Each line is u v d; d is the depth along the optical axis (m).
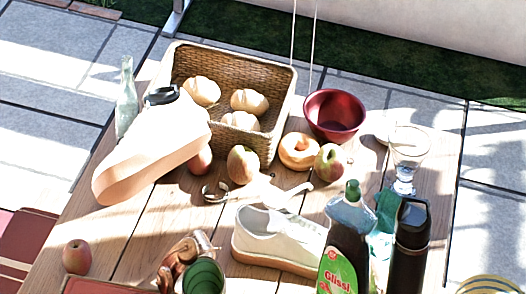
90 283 2.096
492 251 3.604
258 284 2.217
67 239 2.270
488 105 4.238
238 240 2.241
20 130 3.886
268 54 4.383
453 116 4.163
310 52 4.419
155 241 2.288
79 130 3.913
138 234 2.300
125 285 2.108
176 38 4.418
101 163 2.295
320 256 2.223
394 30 4.550
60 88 4.096
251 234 2.221
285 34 4.506
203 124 2.371
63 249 2.247
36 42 4.315
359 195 2.013
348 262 2.056
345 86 4.257
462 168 3.926
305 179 2.481
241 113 2.548
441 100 4.237
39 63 4.208
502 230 3.687
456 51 4.513
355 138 2.612
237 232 2.237
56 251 2.241
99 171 2.289
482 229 3.683
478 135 4.084
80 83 4.130
